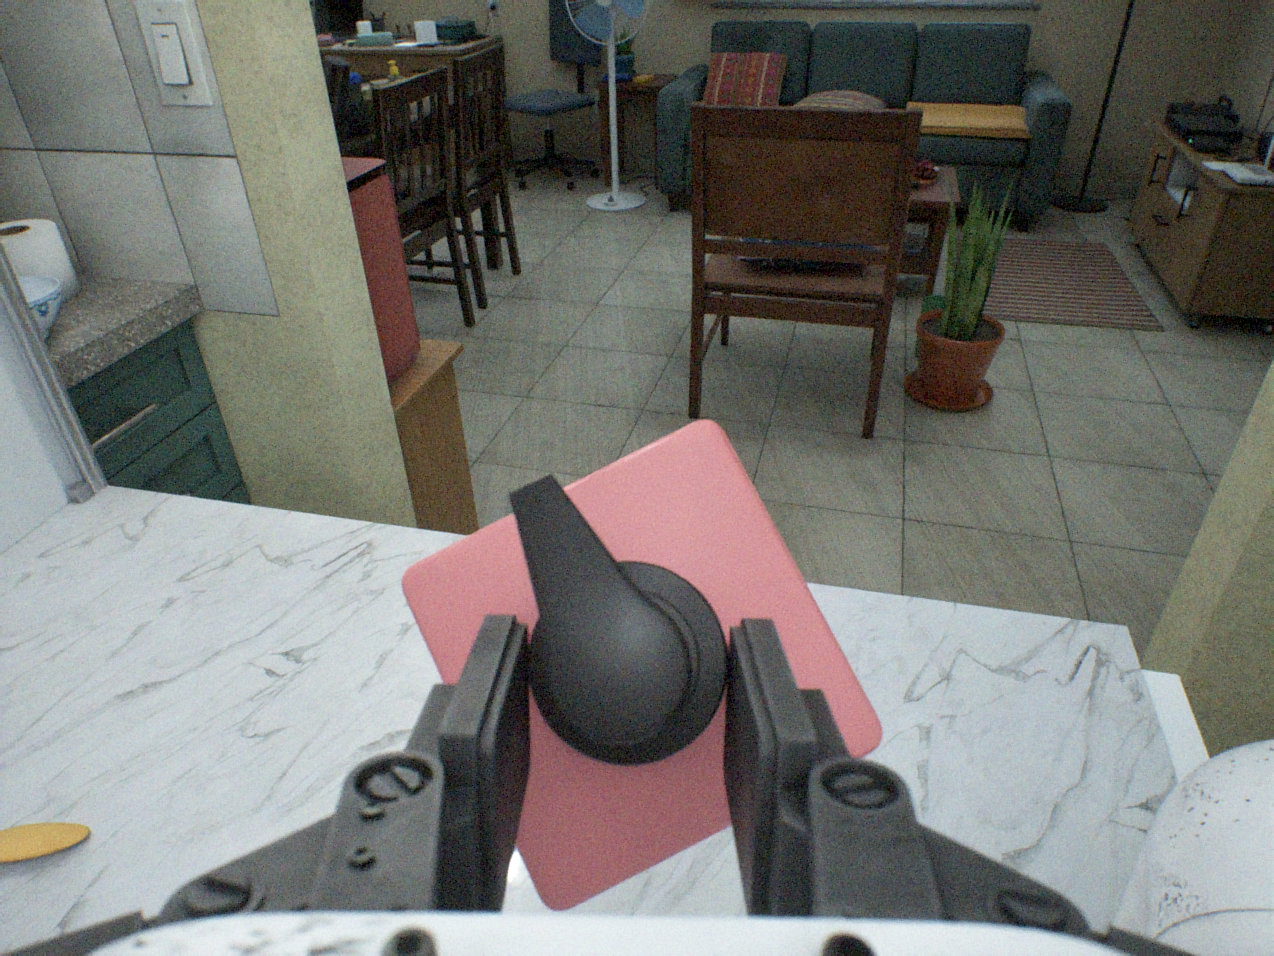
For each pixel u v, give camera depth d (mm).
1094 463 2367
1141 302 3270
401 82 2547
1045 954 69
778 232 2258
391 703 709
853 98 4005
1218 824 264
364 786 104
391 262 1479
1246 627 1055
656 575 145
